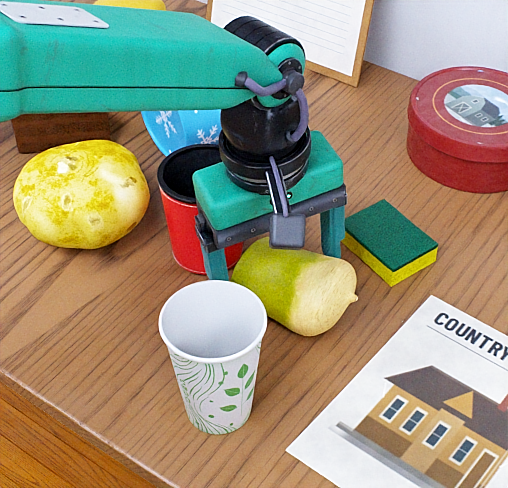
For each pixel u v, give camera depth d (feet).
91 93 1.647
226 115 2.207
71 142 3.270
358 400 2.485
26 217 2.786
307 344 2.633
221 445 2.387
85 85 1.627
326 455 2.357
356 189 3.123
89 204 2.731
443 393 2.496
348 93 3.535
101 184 2.767
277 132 2.162
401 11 3.528
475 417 2.434
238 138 2.197
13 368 2.576
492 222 2.996
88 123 3.220
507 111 3.109
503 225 2.985
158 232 2.979
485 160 2.990
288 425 2.431
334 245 2.619
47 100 1.582
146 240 2.952
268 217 2.364
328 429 2.417
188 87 1.823
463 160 3.019
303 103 2.082
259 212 2.334
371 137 3.332
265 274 2.561
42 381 2.543
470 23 3.371
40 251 2.920
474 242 2.929
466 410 2.452
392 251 2.792
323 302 2.481
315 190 2.363
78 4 1.767
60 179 2.769
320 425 2.426
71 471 5.194
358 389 2.512
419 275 2.826
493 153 2.969
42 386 2.530
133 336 2.661
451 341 2.630
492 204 3.061
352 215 2.912
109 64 1.643
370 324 2.684
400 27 3.575
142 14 1.856
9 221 3.026
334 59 3.562
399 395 2.494
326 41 3.551
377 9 3.591
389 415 2.447
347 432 2.409
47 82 1.562
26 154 3.285
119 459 2.409
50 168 2.806
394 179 3.159
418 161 3.172
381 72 3.640
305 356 2.601
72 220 2.747
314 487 2.292
